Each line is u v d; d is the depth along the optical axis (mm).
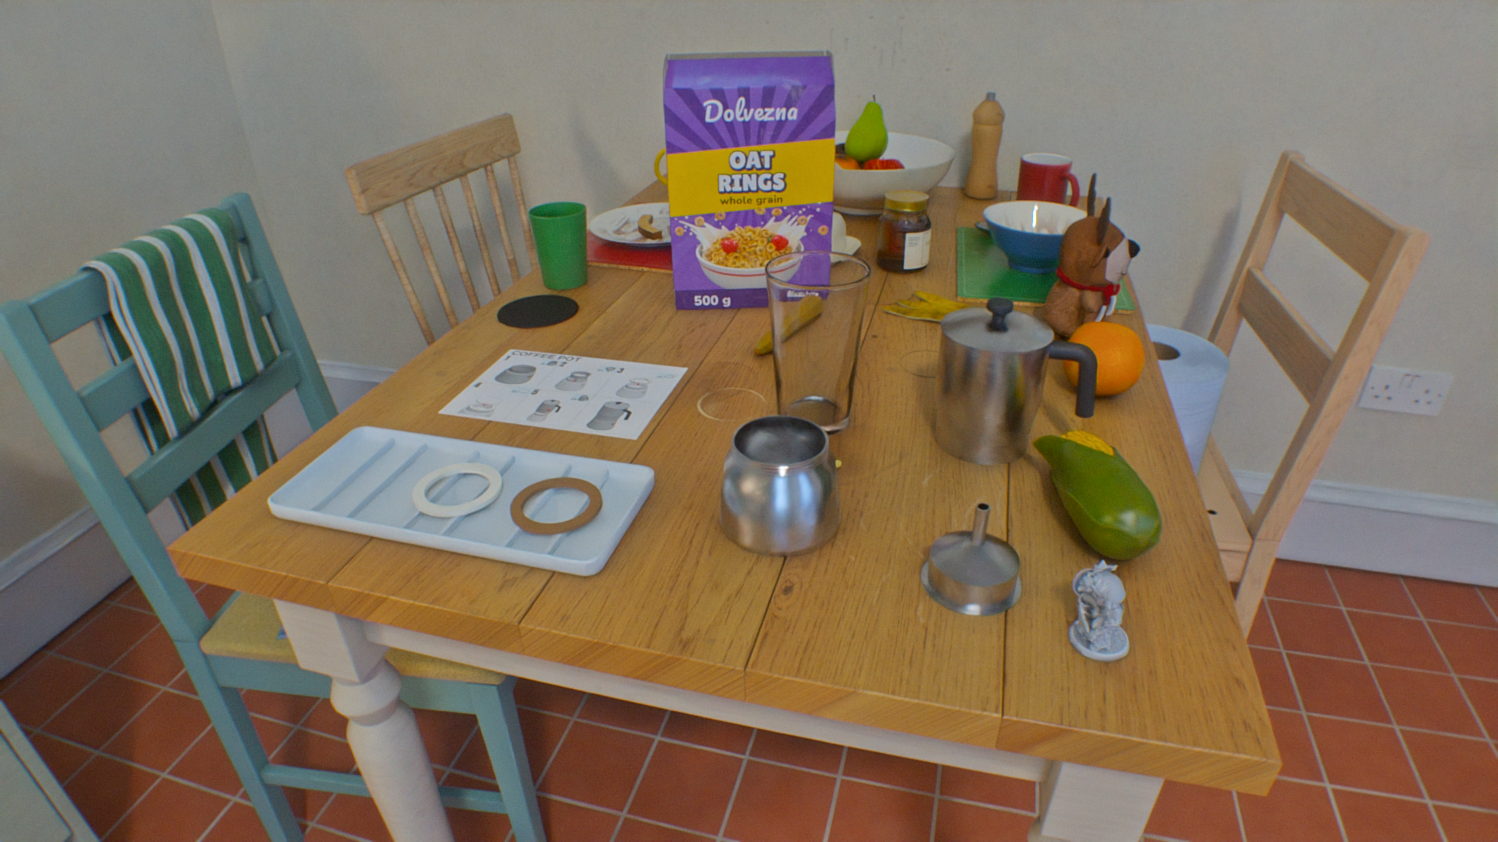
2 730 965
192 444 999
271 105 1867
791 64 905
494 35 1653
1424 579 1673
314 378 1225
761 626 575
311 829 1244
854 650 552
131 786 1303
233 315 1040
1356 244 990
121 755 1355
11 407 1484
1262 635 1556
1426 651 1502
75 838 1081
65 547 1596
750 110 925
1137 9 1342
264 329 1108
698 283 1026
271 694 1476
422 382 892
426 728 1414
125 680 1501
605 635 568
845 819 1257
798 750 1369
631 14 1564
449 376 902
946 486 711
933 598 592
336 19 1721
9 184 1428
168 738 1388
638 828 1250
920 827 1242
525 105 1711
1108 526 591
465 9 1641
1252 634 1560
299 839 1212
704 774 1332
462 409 838
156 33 1664
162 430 999
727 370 901
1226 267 1505
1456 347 1457
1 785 967
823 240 1006
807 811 1271
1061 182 1288
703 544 650
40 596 1554
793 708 546
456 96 1740
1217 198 1452
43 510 1565
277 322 1171
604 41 1603
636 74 1620
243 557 642
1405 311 1453
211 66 1806
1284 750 1331
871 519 674
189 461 995
